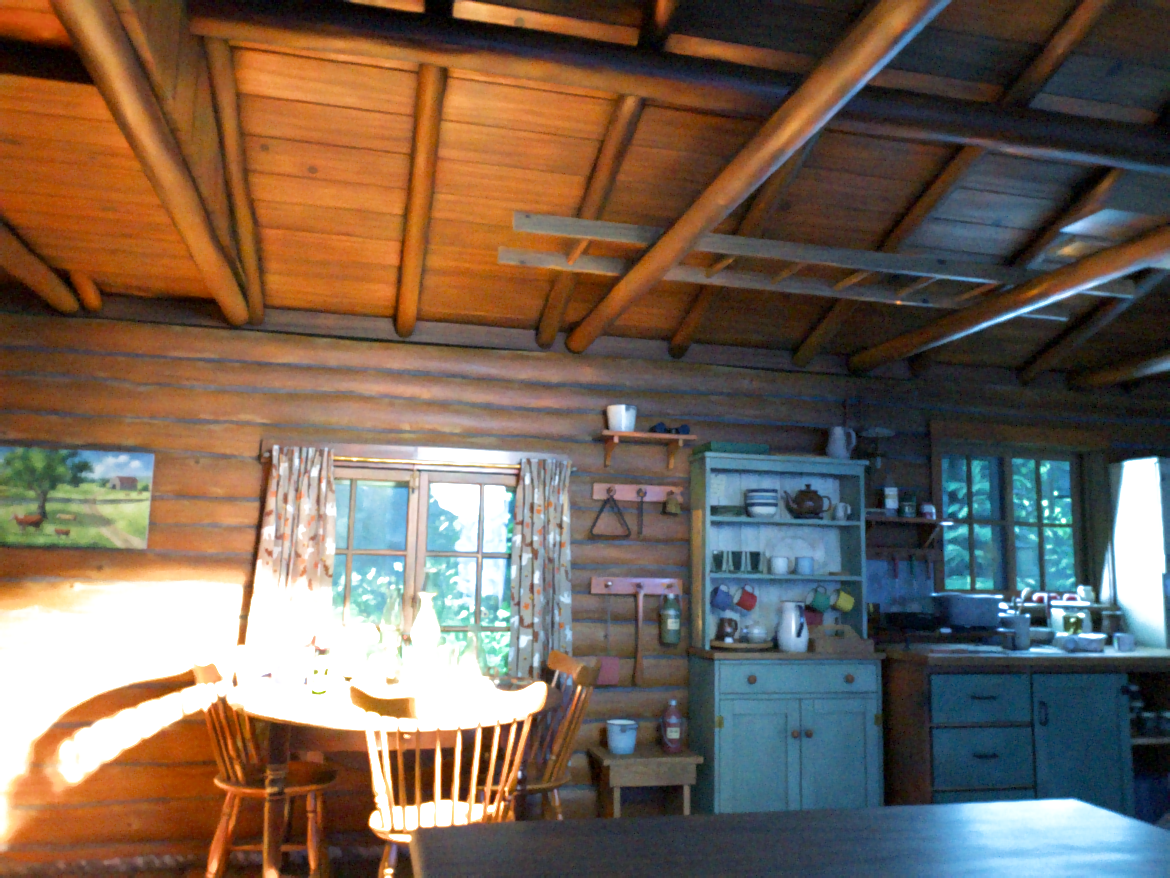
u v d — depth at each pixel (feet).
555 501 13.306
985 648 13.778
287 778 10.813
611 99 10.186
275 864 9.644
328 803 12.408
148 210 9.724
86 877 11.477
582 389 13.978
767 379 14.689
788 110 6.814
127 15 6.238
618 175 11.252
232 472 12.657
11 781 11.582
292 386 12.998
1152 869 1.809
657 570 13.884
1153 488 14.960
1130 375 14.996
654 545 13.928
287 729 9.799
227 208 10.833
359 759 12.291
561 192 11.472
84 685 11.937
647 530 13.910
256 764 11.351
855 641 13.333
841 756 13.038
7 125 7.875
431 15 8.578
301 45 8.437
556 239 12.289
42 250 11.083
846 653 13.158
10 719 11.681
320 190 11.213
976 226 12.510
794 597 14.233
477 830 1.968
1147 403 16.337
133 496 12.259
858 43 5.896
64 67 6.689
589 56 8.845
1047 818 2.175
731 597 13.375
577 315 13.933
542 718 12.011
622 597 13.715
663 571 13.900
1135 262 9.666
